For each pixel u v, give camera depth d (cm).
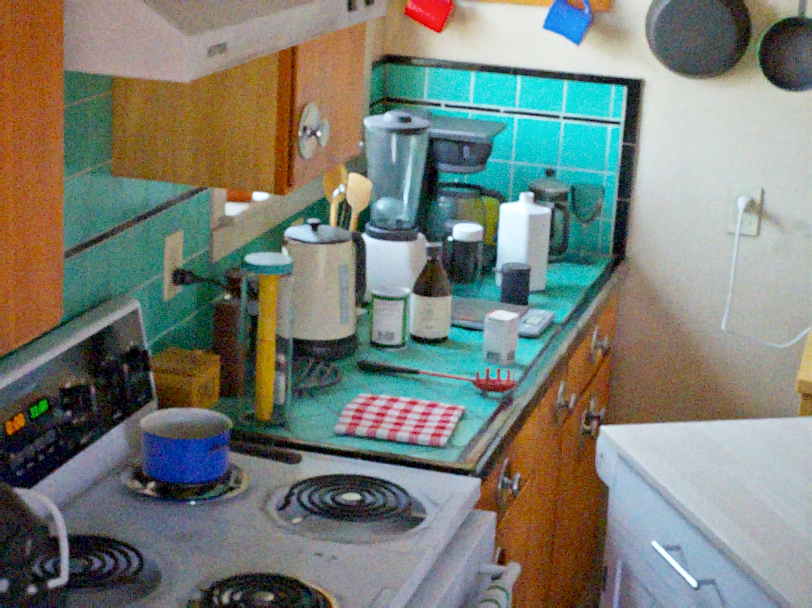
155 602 233.0
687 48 400.7
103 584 234.0
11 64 187.1
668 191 416.5
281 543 253.3
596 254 424.2
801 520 275.3
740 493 284.8
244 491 271.2
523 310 366.1
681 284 421.0
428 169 413.6
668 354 426.0
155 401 293.1
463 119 406.2
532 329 355.0
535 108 419.6
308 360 329.1
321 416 304.6
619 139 415.9
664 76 410.3
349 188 348.0
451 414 305.9
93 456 271.9
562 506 383.6
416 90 426.6
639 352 427.9
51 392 260.4
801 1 393.8
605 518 440.7
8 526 178.1
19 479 250.2
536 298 384.2
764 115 406.1
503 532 322.4
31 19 190.1
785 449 305.6
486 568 273.1
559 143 420.1
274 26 221.6
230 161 280.5
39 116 194.7
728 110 408.1
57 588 193.6
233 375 310.6
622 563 310.3
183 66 196.4
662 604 293.1
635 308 425.6
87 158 277.1
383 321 340.5
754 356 420.3
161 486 277.4
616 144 416.3
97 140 279.7
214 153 280.9
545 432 351.6
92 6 197.7
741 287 417.2
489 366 336.4
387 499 266.1
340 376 320.1
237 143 279.4
